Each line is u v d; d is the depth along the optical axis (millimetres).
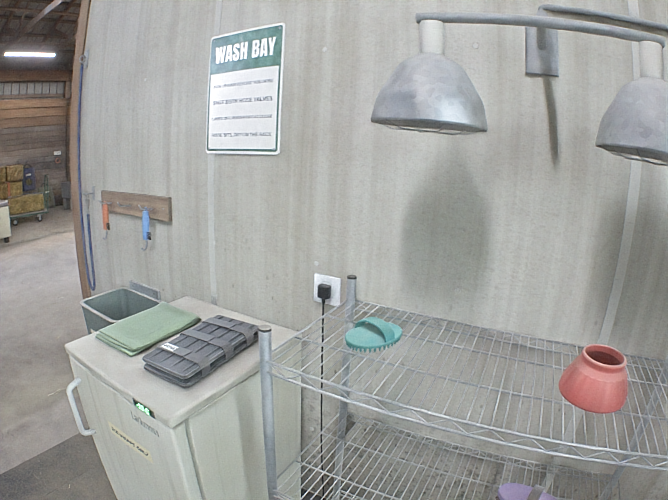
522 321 903
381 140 986
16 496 1110
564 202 801
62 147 8509
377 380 1141
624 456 771
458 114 603
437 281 994
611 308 782
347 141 1031
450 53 850
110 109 1518
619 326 778
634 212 716
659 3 553
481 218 907
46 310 2981
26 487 1183
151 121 1389
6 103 6759
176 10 1227
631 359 771
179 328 1132
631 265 742
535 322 887
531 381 916
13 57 6538
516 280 893
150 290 1571
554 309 858
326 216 1109
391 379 1118
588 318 817
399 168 980
